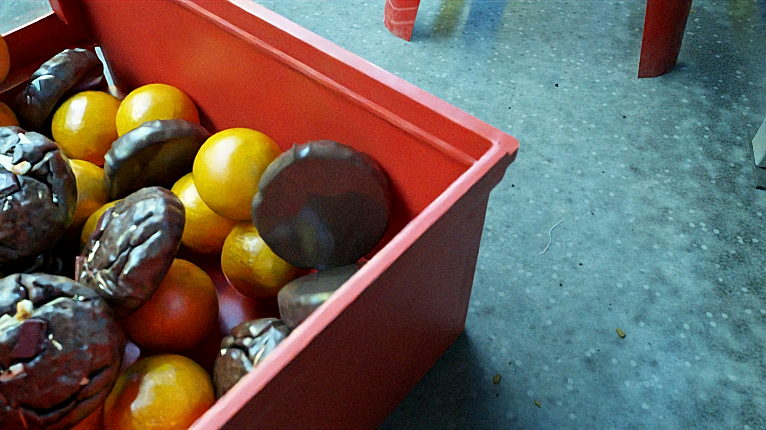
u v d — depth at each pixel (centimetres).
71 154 60.7
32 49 65.1
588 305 55.1
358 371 38.2
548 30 81.4
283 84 49.4
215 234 52.8
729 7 85.1
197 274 48.9
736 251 59.0
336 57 43.3
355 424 42.8
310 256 48.2
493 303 55.1
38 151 47.4
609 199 63.0
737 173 65.4
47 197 46.8
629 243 59.5
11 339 38.2
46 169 47.2
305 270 51.6
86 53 62.8
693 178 64.9
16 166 46.6
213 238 53.0
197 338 48.2
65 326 39.2
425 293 40.6
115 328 41.1
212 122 61.4
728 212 62.0
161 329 46.3
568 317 54.3
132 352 51.0
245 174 47.8
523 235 60.0
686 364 51.6
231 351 43.2
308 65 45.8
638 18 83.3
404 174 45.9
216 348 51.3
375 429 47.1
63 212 47.6
